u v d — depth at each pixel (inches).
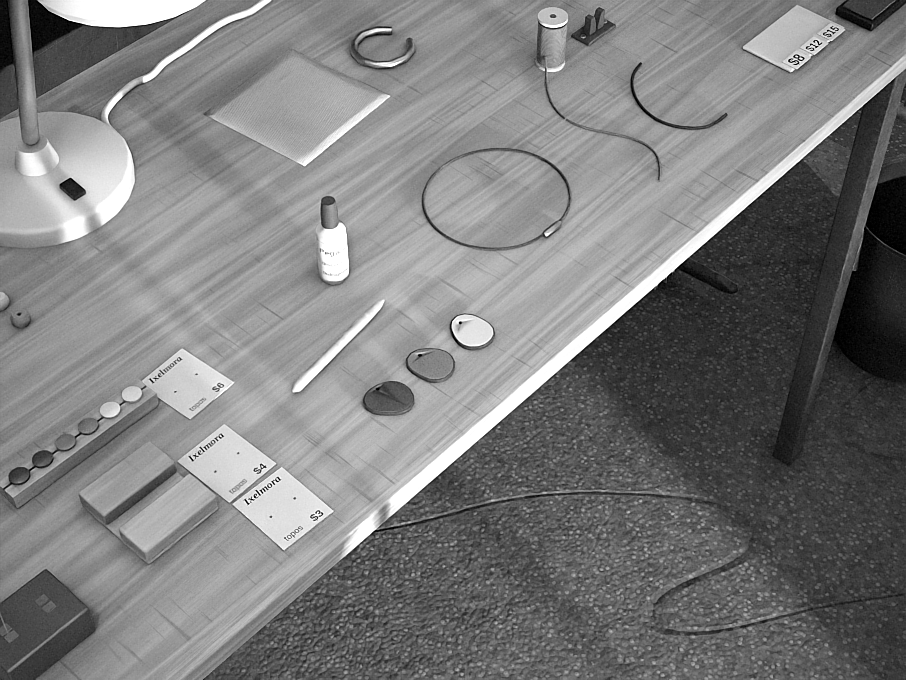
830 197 99.18
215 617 41.94
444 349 48.79
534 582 78.82
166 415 46.91
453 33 60.42
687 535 80.84
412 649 76.10
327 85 58.09
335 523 44.11
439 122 56.62
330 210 48.52
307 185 54.21
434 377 47.76
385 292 50.54
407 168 54.83
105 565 43.12
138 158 55.22
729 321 91.56
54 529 43.97
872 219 88.46
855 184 68.61
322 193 53.91
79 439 45.46
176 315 49.83
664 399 87.34
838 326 89.54
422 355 48.40
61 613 40.66
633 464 84.11
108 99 57.57
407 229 52.64
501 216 53.09
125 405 46.37
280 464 45.60
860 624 77.07
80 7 38.63
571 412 86.68
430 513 81.83
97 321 49.64
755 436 85.46
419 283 50.83
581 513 81.83
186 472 45.39
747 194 54.04
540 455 84.55
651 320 91.62
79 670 40.81
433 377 47.76
